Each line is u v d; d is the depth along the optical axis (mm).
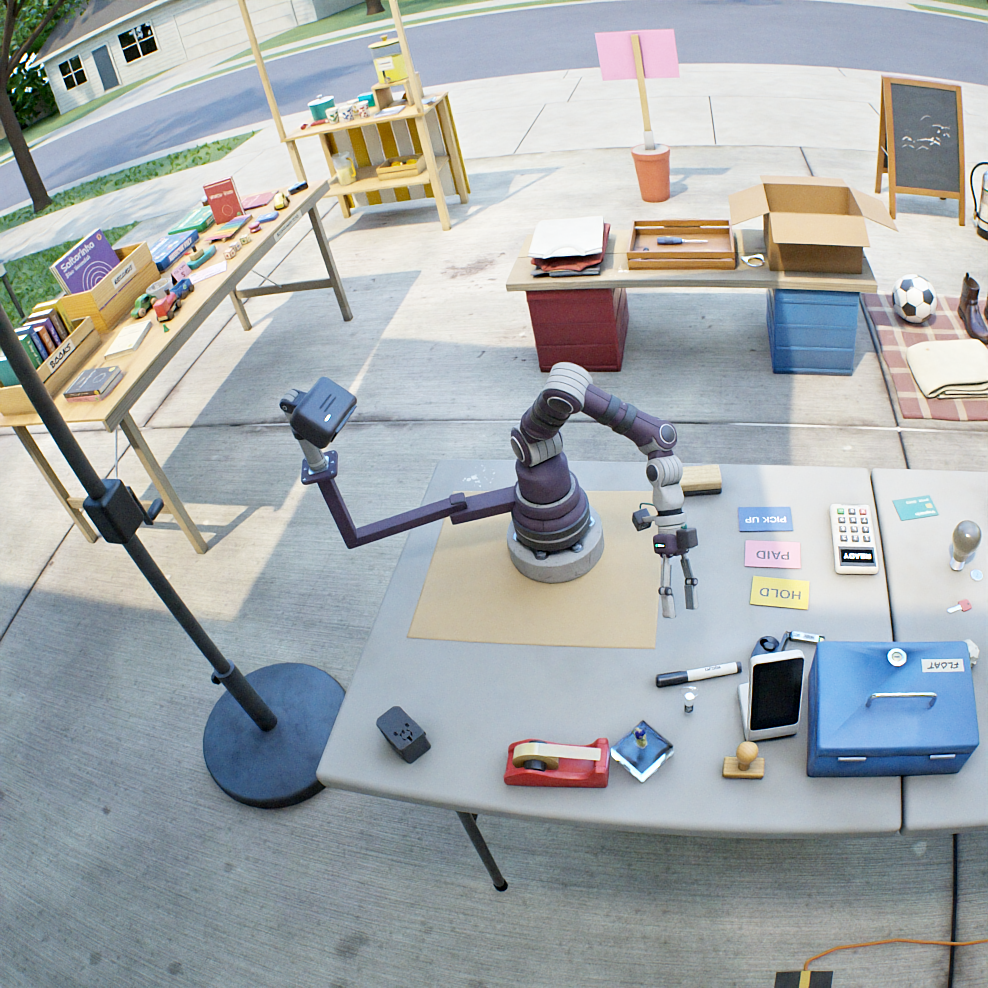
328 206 5139
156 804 1913
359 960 1515
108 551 2790
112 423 2119
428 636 1279
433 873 1666
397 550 2491
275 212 3030
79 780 2003
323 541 2590
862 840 1481
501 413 2915
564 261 2739
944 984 1141
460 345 3332
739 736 1028
